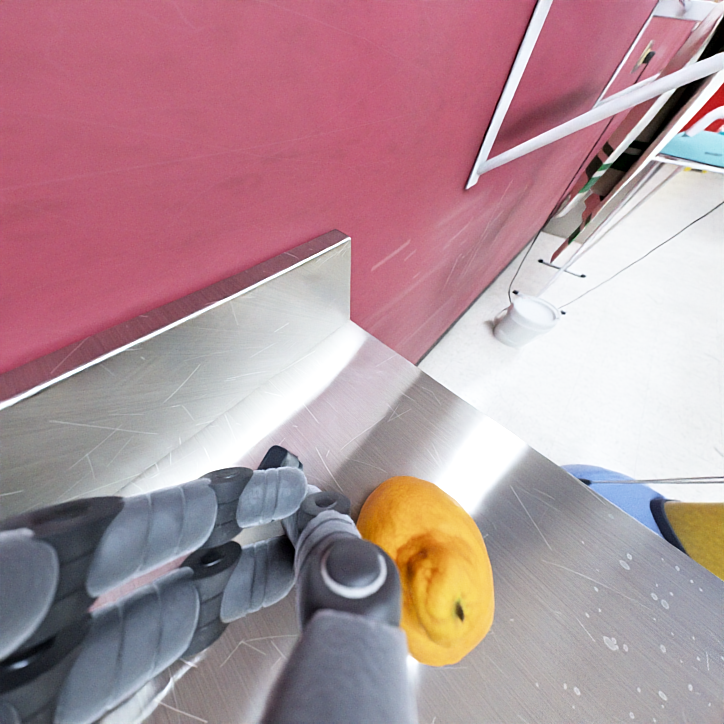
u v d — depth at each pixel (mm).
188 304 125
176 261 121
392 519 104
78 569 56
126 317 120
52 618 53
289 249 168
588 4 296
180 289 130
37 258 89
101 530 60
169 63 86
